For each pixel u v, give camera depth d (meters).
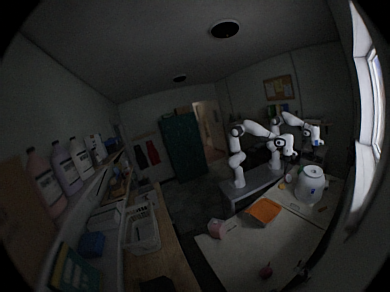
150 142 3.175
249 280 0.364
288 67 1.451
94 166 0.802
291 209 0.702
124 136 2.799
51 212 0.179
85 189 0.388
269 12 0.482
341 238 0.165
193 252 1.404
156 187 1.717
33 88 0.181
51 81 0.342
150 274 0.526
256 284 0.327
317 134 0.747
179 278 0.500
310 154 1.347
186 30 0.787
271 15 0.518
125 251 0.713
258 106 2.487
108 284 0.192
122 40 0.631
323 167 1.185
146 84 2.100
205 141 6.255
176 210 2.386
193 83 3.183
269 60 1.707
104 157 1.010
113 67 0.994
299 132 1.776
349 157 0.559
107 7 0.231
